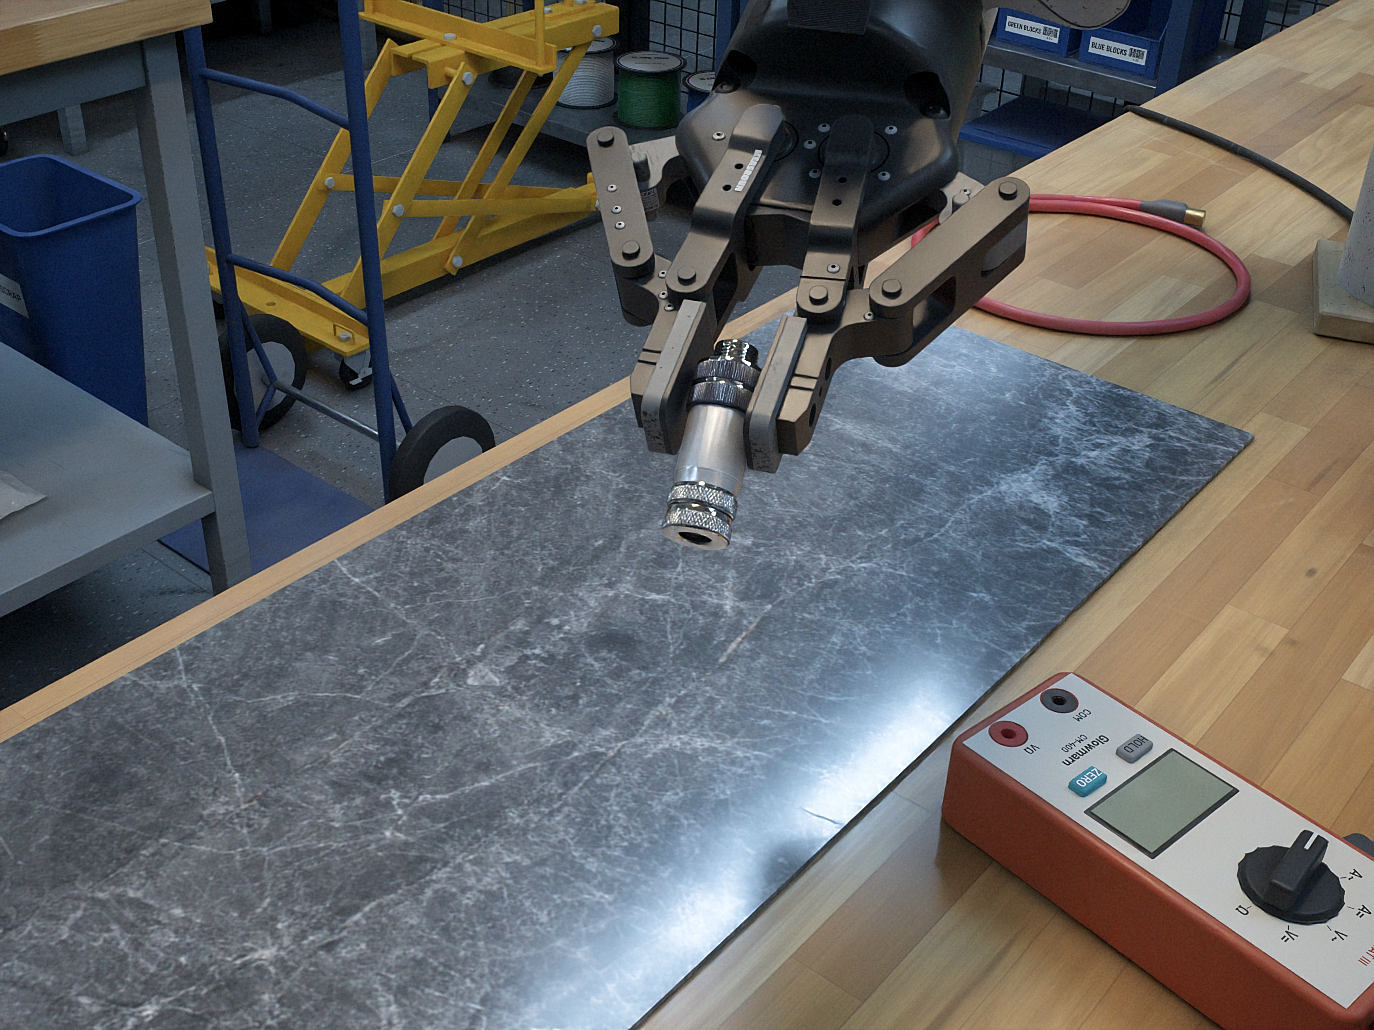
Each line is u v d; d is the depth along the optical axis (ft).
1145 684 2.025
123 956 1.588
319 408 8.100
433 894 1.674
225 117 12.718
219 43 14.392
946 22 1.480
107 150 12.029
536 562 2.197
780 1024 1.557
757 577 2.183
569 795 1.808
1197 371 2.767
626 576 2.175
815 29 1.440
